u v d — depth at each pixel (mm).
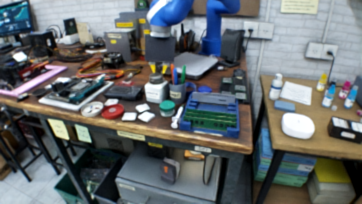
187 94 629
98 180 1289
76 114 562
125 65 911
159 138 511
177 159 830
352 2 844
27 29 1445
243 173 1435
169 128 491
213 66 842
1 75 753
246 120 509
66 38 1336
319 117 788
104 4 1278
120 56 872
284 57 1116
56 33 1529
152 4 607
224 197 563
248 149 429
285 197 1036
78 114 561
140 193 740
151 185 722
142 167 798
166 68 782
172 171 680
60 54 1146
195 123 477
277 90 891
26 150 1694
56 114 585
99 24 1370
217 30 953
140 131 504
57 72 850
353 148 614
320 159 1074
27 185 1355
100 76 784
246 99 586
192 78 748
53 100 621
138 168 794
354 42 940
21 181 1383
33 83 750
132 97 608
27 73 783
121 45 919
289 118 730
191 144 487
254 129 1372
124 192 777
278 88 885
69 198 1042
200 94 563
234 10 830
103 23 1357
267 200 1032
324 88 1015
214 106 565
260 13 1036
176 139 480
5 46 1277
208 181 715
